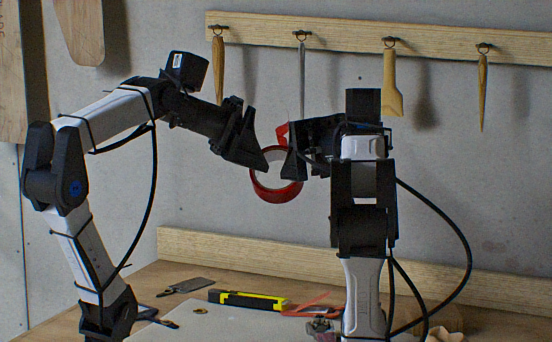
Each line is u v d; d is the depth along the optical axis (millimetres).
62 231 2451
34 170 2423
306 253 3087
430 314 2348
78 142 2396
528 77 2810
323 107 3016
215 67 3022
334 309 2910
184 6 3105
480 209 2915
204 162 3172
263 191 2657
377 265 2221
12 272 3475
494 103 2852
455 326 2793
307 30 2968
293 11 2996
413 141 2945
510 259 2911
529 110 2824
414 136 2942
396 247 3016
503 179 2879
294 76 3029
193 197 3205
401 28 2877
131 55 3191
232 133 2652
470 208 2924
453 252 2962
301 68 2943
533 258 2889
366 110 2461
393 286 2230
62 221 2432
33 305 3470
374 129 2415
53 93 3305
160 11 3134
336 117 2581
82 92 3270
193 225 3221
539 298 2879
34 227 3416
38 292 3455
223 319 2897
